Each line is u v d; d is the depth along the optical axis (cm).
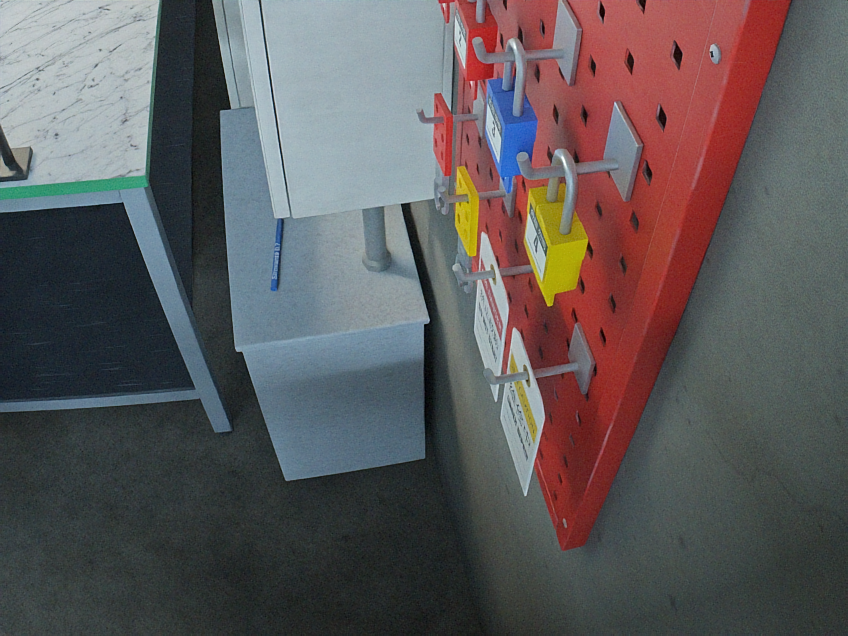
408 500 163.7
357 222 146.7
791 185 32.8
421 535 157.6
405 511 161.6
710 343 40.9
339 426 149.0
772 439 35.2
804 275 32.3
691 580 44.7
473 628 142.2
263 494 161.7
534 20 57.8
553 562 78.4
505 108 52.3
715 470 41.1
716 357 40.4
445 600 146.6
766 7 31.2
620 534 57.0
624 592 57.1
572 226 45.3
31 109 127.8
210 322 194.7
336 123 97.8
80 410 171.5
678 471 45.9
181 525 153.7
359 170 103.3
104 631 132.7
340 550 153.5
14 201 118.1
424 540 156.7
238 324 128.3
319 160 100.6
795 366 33.2
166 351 163.0
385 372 140.5
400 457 163.0
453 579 150.3
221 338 191.5
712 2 33.6
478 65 60.2
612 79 45.1
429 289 142.0
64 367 156.6
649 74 40.4
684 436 44.8
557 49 51.5
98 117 127.8
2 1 148.9
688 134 36.6
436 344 142.9
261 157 157.0
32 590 136.4
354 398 143.7
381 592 147.0
